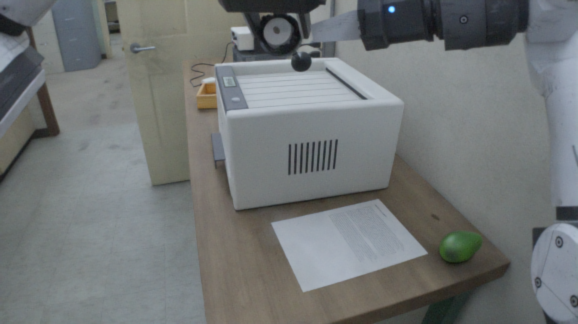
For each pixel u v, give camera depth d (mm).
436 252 603
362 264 580
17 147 2491
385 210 709
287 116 611
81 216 2007
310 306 507
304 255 598
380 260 588
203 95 1149
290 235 642
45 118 2858
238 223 670
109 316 1418
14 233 1834
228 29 1944
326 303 512
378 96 685
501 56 546
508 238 585
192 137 990
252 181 665
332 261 586
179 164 2283
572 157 240
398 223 673
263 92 774
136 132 3039
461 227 662
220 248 610
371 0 310
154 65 1902
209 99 1158
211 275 555
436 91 735
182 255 1769
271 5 334
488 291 644
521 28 288
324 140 657
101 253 1750
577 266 193
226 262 581
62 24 4559
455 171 712
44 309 1410
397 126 685
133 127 3132
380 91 713
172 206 2125
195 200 731
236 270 567
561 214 253
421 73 776
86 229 1908
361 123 658
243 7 344
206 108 1185
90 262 1689
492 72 573
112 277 1614
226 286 537
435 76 729
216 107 1175
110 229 1919
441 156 751
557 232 217
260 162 647
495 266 568
